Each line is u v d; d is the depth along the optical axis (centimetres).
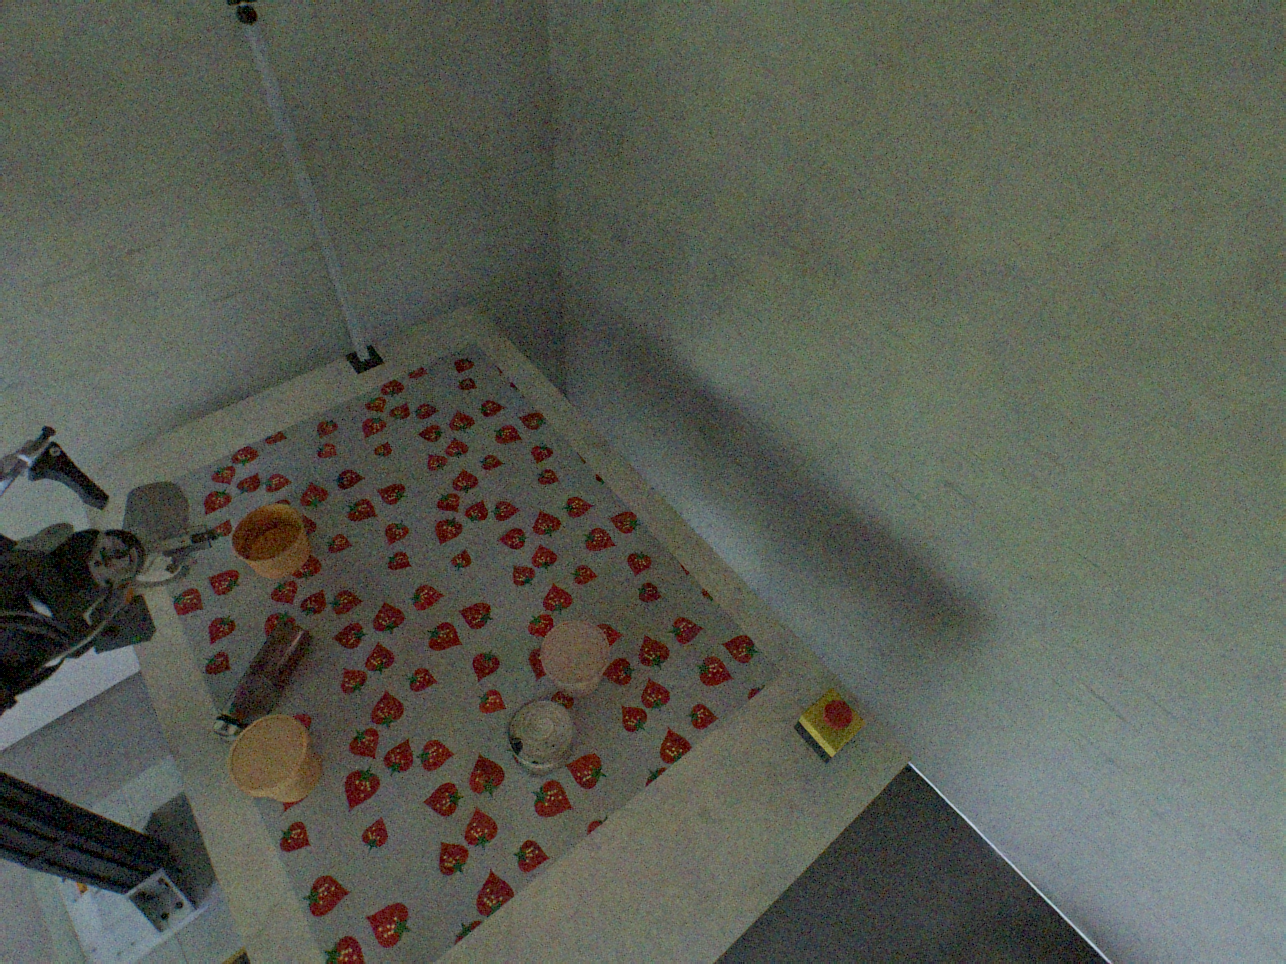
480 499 126.8
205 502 123.4
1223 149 68.7
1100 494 98.6
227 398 148.6
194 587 112.9
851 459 137.0
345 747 98.6
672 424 185.3
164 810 116.7
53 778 162.1
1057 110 79.0
